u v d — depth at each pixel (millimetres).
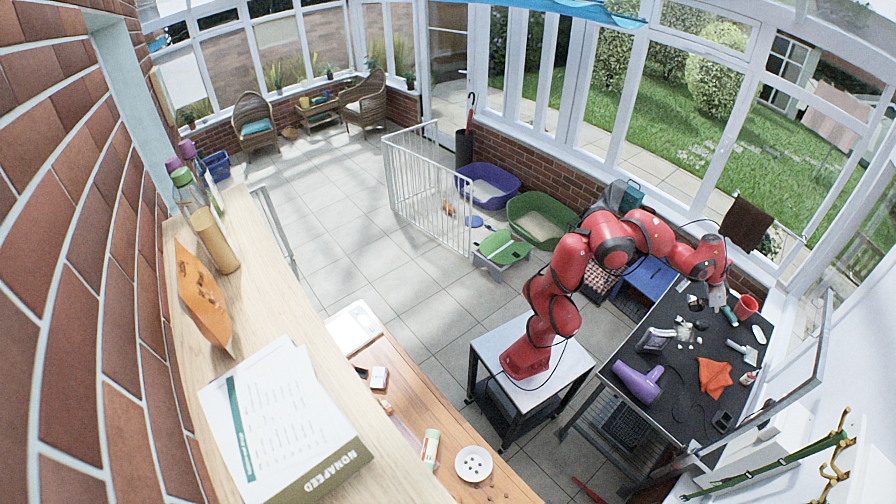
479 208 3236
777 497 590
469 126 3360
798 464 616
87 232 289
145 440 236
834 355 781
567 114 2628
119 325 294
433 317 2374
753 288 1881
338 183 3587
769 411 625
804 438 655
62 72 277
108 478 160
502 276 2636
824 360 520
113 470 168
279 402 367
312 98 4629
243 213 672
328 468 318
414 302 2464
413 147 4139
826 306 629
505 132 3122
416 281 2603
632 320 2325
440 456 929
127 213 455
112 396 219
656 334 1160
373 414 388
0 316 114
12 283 135
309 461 321
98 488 140
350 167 3826
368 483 330
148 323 380
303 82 4373
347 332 1206
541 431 1810
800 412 713
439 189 3460
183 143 534
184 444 305
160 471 234
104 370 228
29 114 189
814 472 529
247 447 325
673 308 1413
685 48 1621
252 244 600
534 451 1731
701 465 934
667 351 1260
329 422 354
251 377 387
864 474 284
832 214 3684
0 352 104
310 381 388
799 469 601
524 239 2931
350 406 394
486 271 2672
